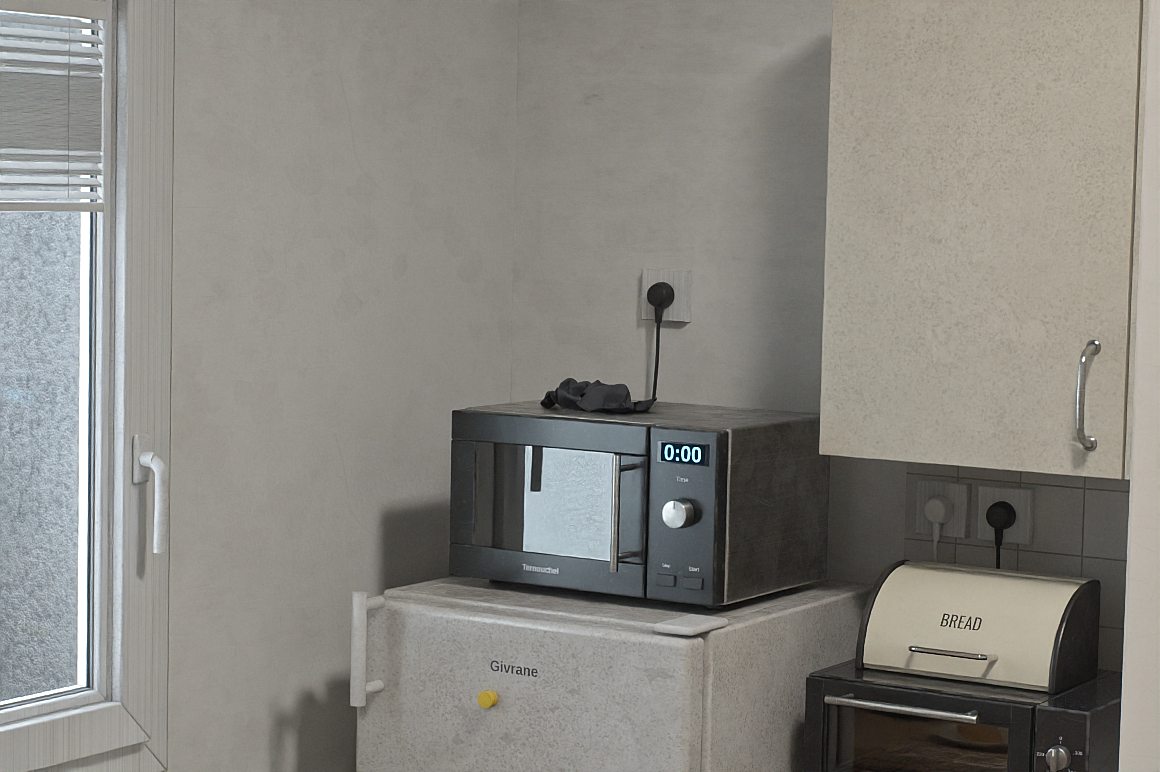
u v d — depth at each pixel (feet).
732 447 11.775
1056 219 11.285
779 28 13.136
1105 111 11.140
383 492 13.194
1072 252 11.255
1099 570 12.353
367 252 12.955
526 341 14.061
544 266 13.972
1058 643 11.501
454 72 13.498
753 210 13.273
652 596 11.898
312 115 12.514
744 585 11.954
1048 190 11.298
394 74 13.056
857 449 11.860
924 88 11.584
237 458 12.192
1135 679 2.090
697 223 13.453
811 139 13.075
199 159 11.832
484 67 13.729
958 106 11.501
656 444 11.841
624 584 11.975
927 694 11.517
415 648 11.987
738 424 11.963
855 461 13.043
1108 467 11.221
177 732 11.946
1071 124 11.225
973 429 11.548
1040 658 11.534
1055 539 12.463
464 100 13.591
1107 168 11.149
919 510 12.776
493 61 13.797
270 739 12.534
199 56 11.788
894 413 11.751
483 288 13.848
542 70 13.910
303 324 12.554
